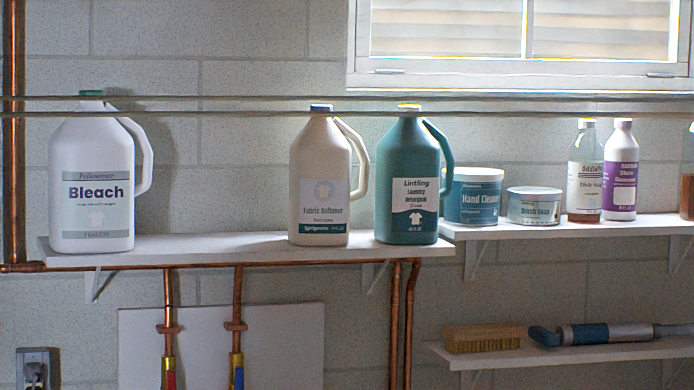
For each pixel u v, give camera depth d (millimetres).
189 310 2743
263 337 2792
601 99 1571
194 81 2705
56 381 2709
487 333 2818
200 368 2765
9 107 2614
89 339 2716
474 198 2755
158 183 2712
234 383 2733
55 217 2483
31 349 2663
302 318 2810
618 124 2870
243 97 1458
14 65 2573
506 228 2756
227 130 2736
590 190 2826
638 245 3020
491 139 2892
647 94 2977
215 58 2710
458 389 2948
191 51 2695
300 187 2598
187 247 2579
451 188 2711
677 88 3051
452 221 2781
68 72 2635
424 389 2926
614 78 3006
